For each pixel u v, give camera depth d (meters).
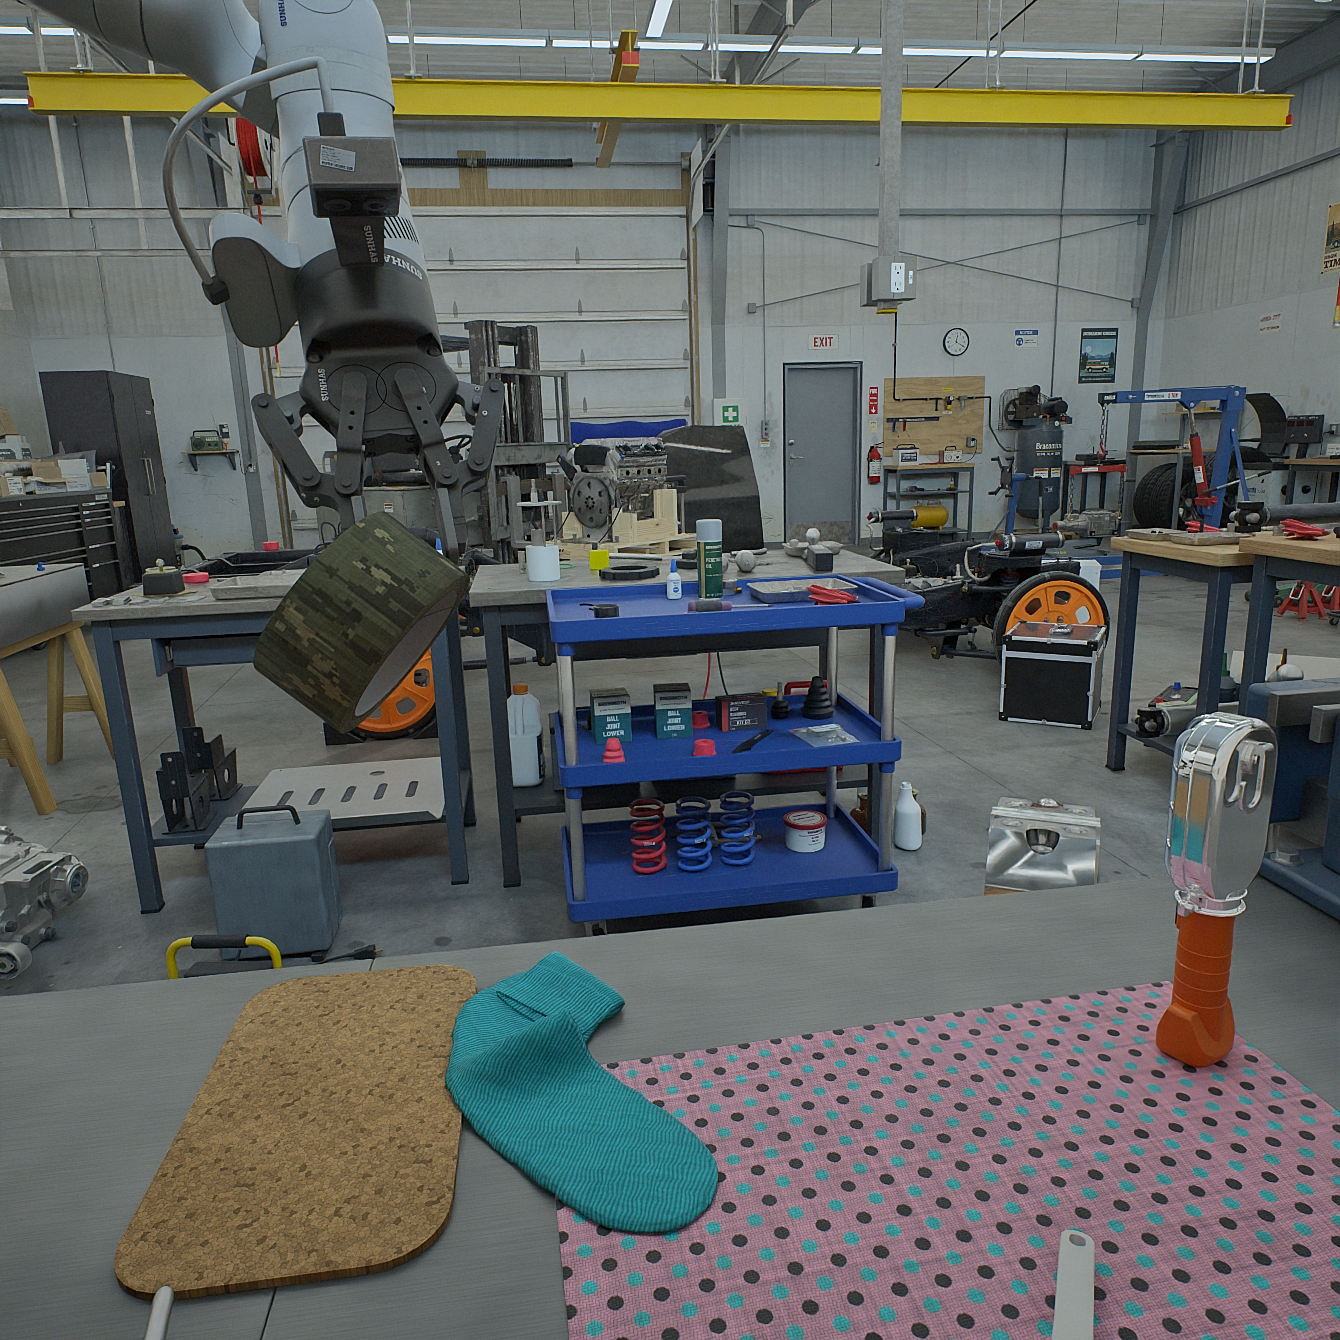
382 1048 0.526
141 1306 0.375
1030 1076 0.489
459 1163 0.445
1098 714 4.220
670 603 2.415
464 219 9.695
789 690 2.970
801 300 10.451
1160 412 11.266
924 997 0.564
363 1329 0.362
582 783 2.138
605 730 2.372
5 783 3.786
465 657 5.810
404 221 0.538
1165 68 9.303
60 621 3.704
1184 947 0.491
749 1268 0.381
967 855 2.853
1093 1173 0.424
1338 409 8.807
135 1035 0.552
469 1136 0.462
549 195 9.813
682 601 2.439
